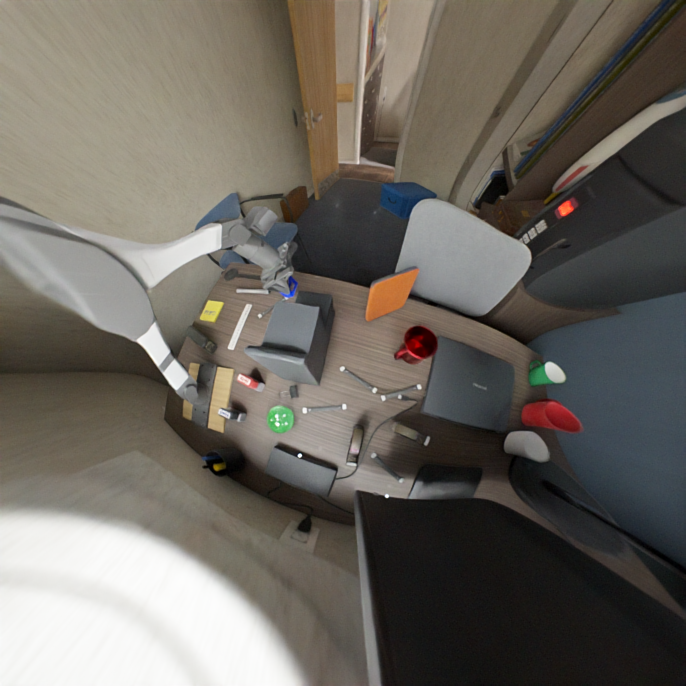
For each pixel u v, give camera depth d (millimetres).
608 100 712
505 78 1192
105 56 542
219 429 470
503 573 148
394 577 103
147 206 572
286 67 1007
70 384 465
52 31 504
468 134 1311
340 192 2068
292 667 142
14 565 180
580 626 153
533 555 193
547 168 795
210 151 699
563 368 604
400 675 80
